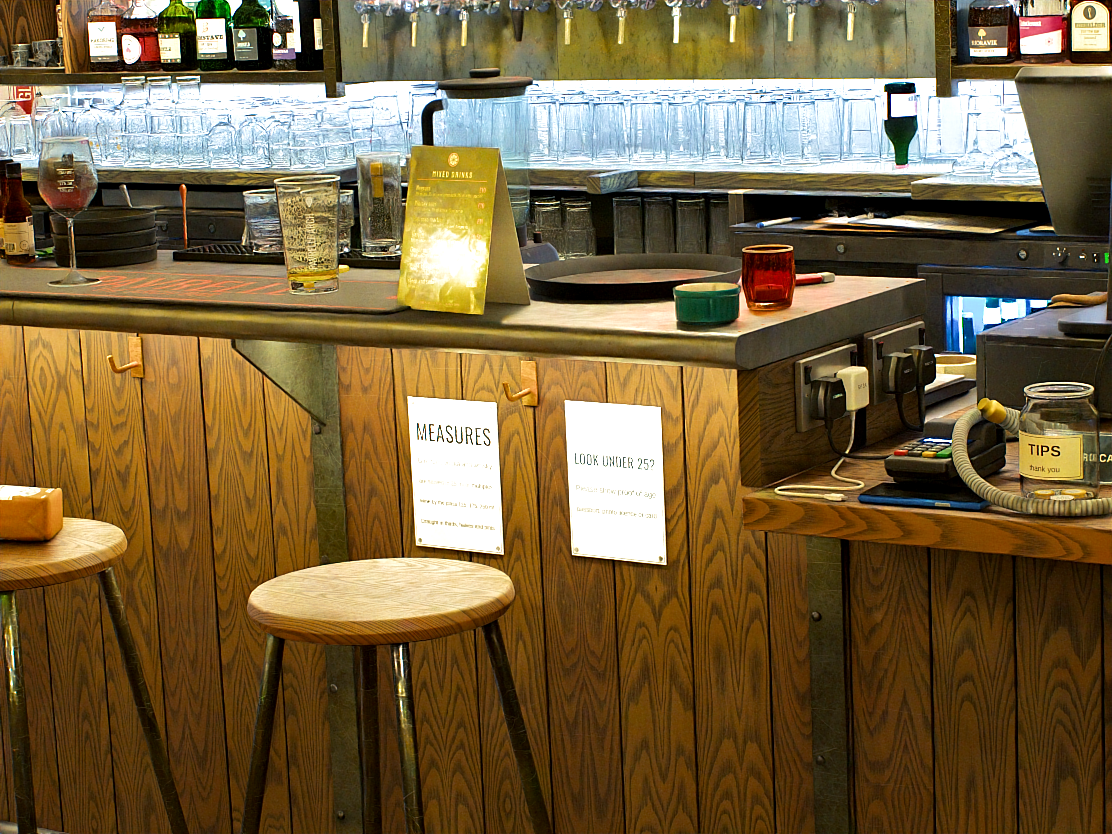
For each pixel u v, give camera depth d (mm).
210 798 4148
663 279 3676
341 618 3153
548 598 3737
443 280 3505
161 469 4086
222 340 3978
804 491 3244
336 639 3146
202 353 4003
